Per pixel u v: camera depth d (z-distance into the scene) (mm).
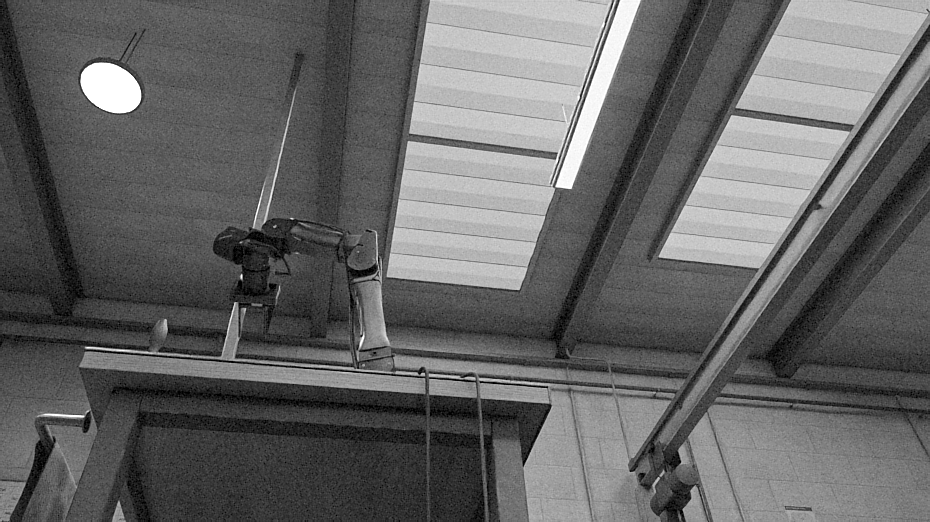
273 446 1186
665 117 4129
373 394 1092
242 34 3950
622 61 4137
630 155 4593
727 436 5502
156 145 4445
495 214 4862
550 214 4856
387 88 4212
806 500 5217
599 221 4980
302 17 3894
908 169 4756
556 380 5475
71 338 5102
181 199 4746
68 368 4930
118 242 4996
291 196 4759
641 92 4283
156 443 1169
